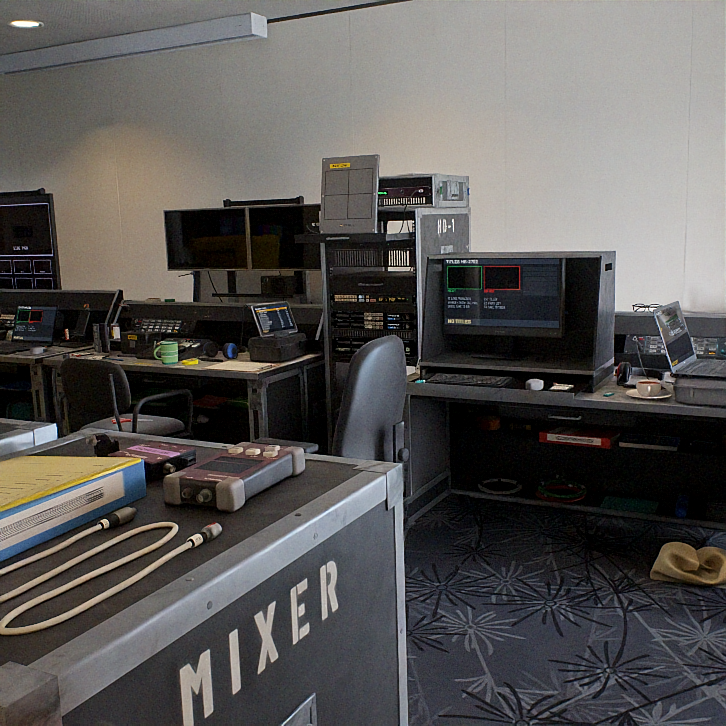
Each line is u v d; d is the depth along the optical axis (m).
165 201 7.462
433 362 3.663
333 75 6.515
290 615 0.889
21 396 5.907
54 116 7.899
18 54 7.604
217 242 5.305
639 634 2.990
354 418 2.995
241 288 5.733
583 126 5.723
